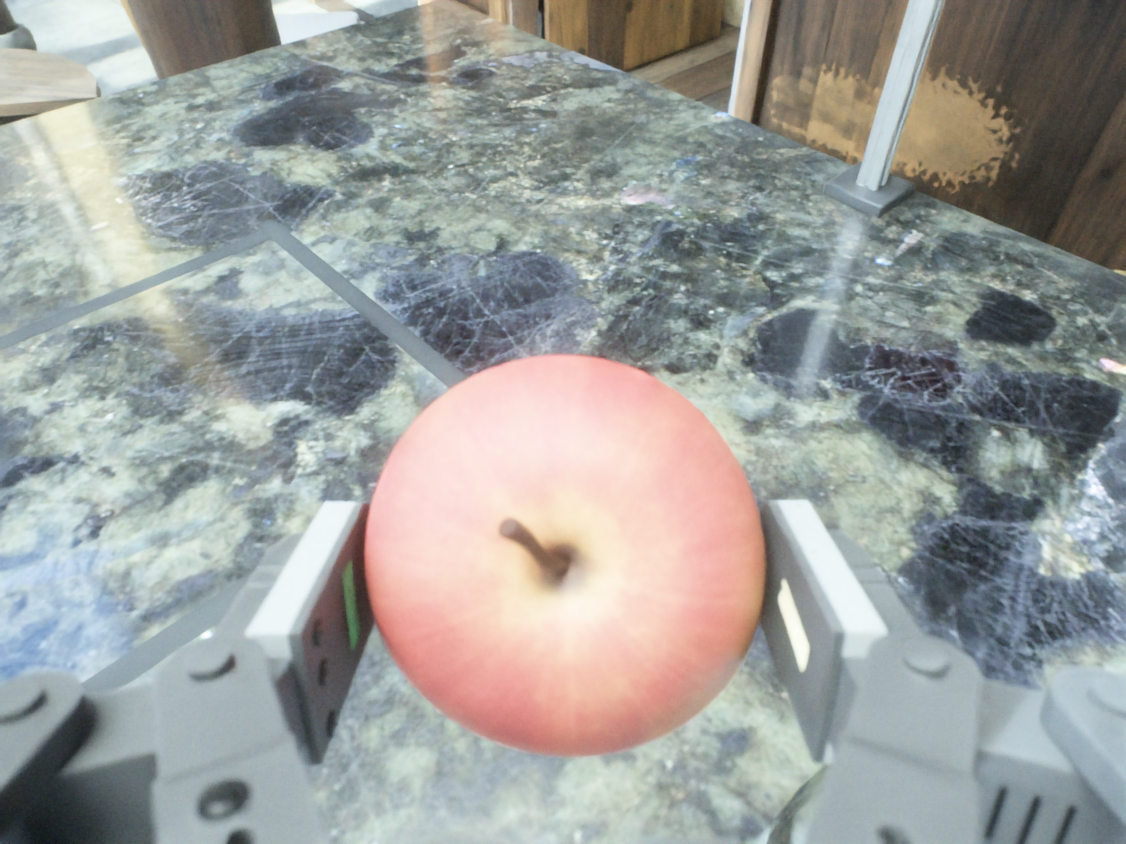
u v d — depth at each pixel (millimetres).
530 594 109
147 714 88
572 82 886
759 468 481
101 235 667
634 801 345
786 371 543
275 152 771
